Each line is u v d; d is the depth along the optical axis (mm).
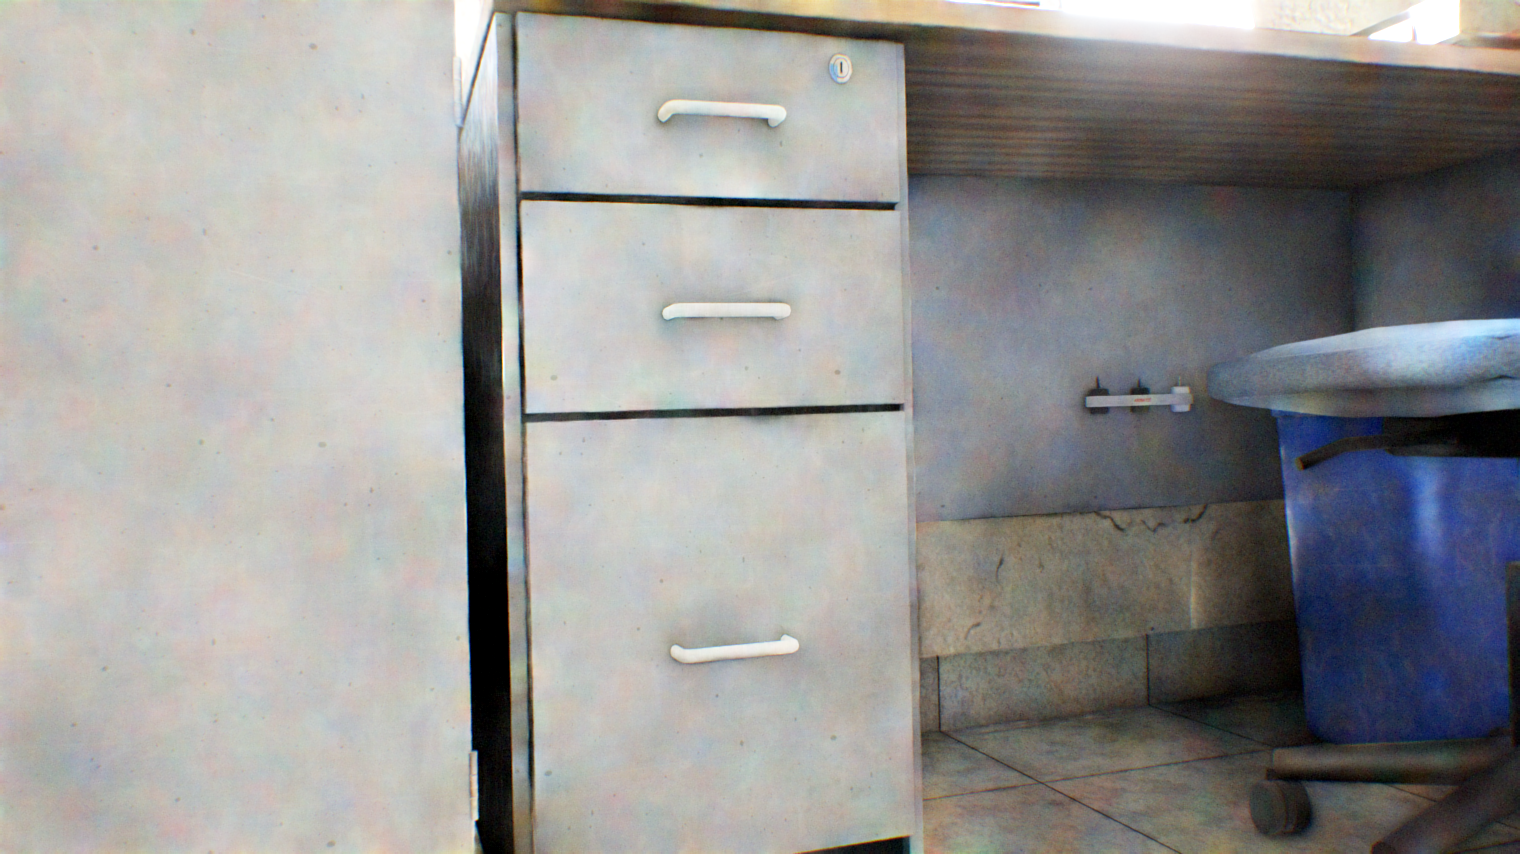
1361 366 1079
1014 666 1887
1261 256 1990
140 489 939
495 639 1168
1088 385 1880
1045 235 1858
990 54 1222
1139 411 1901
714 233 1093
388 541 998
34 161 919
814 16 1094
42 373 919
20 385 914
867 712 1136
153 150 945
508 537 1048
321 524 982
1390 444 1149
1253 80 1351
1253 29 1250
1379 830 1341
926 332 1791
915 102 1393
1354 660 1644
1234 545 2031
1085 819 1413
